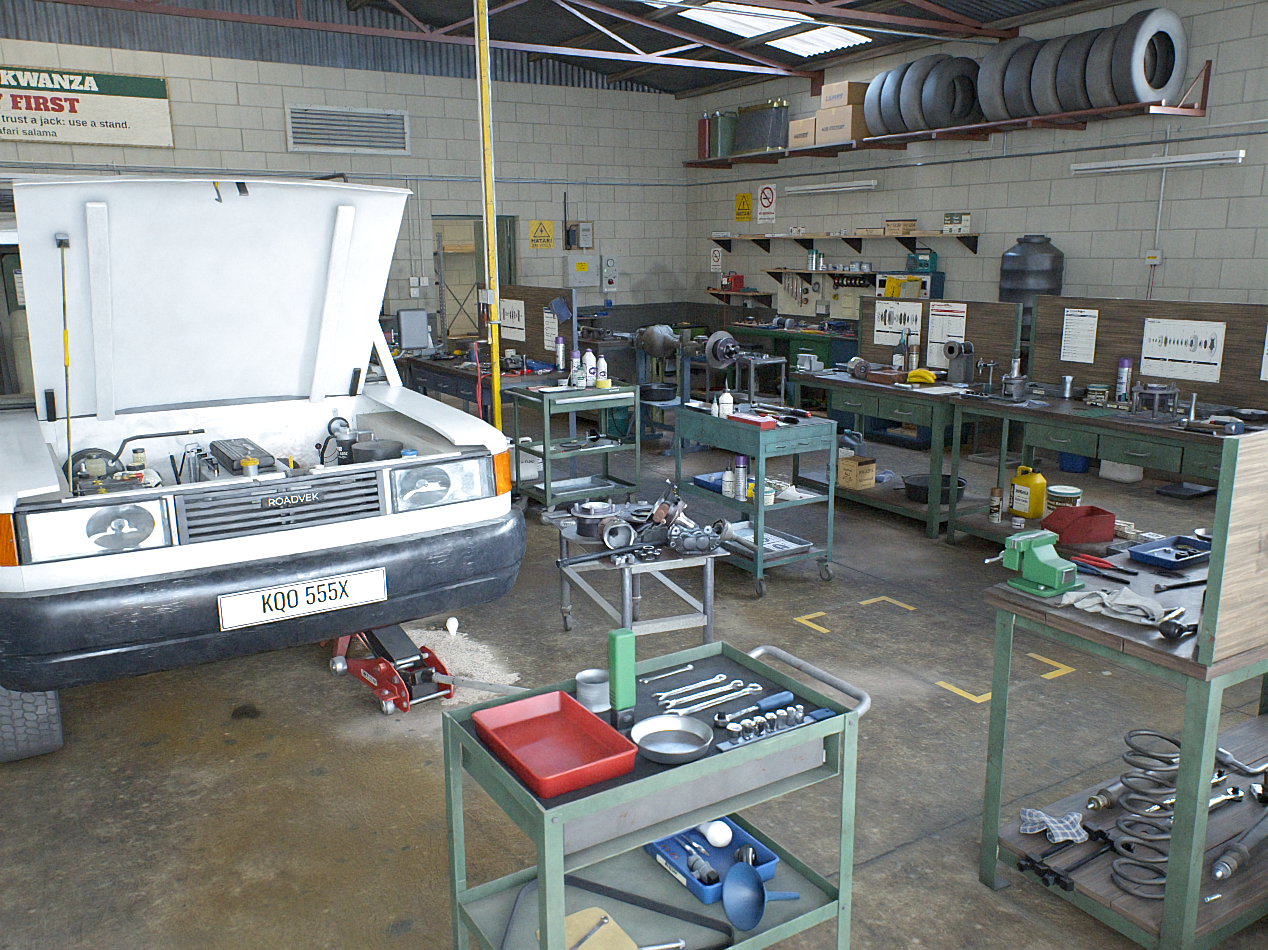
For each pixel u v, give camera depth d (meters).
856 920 2.781
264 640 3.345
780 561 5.317
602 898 2.149
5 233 4.212
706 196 11.999
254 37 9.677
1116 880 2.660
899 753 3.672
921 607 5.117
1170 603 2.651
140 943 2.728
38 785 3.527
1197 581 2.790
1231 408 5.228
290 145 9.852
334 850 3.122
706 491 5.544
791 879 2.207
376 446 3.940
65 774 3.596
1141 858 2.588
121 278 3.668
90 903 2.896
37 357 3.752
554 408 6.493
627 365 12.319
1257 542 2.286
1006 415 5.702
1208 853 2.802
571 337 7.093
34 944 2.734
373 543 3.505
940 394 6.072
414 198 10.612
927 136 8.615
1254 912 2.617
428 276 10.840
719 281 11.984
